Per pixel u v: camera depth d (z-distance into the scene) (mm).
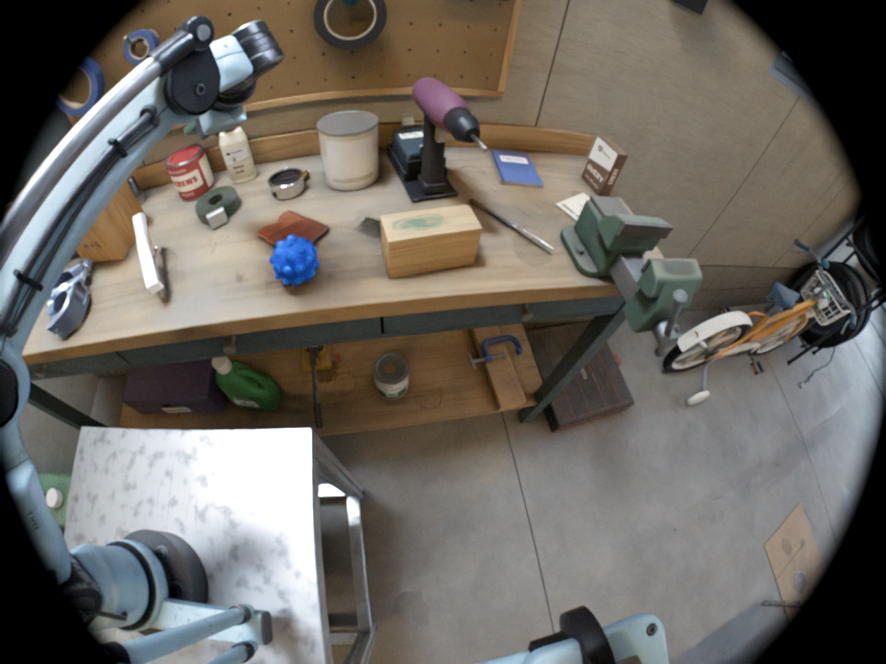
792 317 1173
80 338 389
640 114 672
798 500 1110
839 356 1684
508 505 1118
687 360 1390
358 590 824
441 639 864
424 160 541
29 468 144
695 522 1085
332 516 1051
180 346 497
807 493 1126
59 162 101
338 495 966
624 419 1315
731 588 921
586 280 523
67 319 369
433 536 1048
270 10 376
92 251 449
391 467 1160
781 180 864
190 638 170
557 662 84
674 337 404
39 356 372
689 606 901
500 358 1145
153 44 322
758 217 1048
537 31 499
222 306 443
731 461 1227
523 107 652
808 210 1020
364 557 896
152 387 887
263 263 489
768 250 1273
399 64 519
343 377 1105
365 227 542
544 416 1302
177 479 428
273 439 484
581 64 562
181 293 449
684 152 775
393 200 585
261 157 626
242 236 518
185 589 314
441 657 830
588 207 508
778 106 599
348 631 767
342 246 516
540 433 1265
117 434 444
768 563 959
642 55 534
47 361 389
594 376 1315
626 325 1576
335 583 934
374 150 554
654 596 936
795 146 720
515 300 520
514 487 1153
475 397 1107
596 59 551
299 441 487
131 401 853
